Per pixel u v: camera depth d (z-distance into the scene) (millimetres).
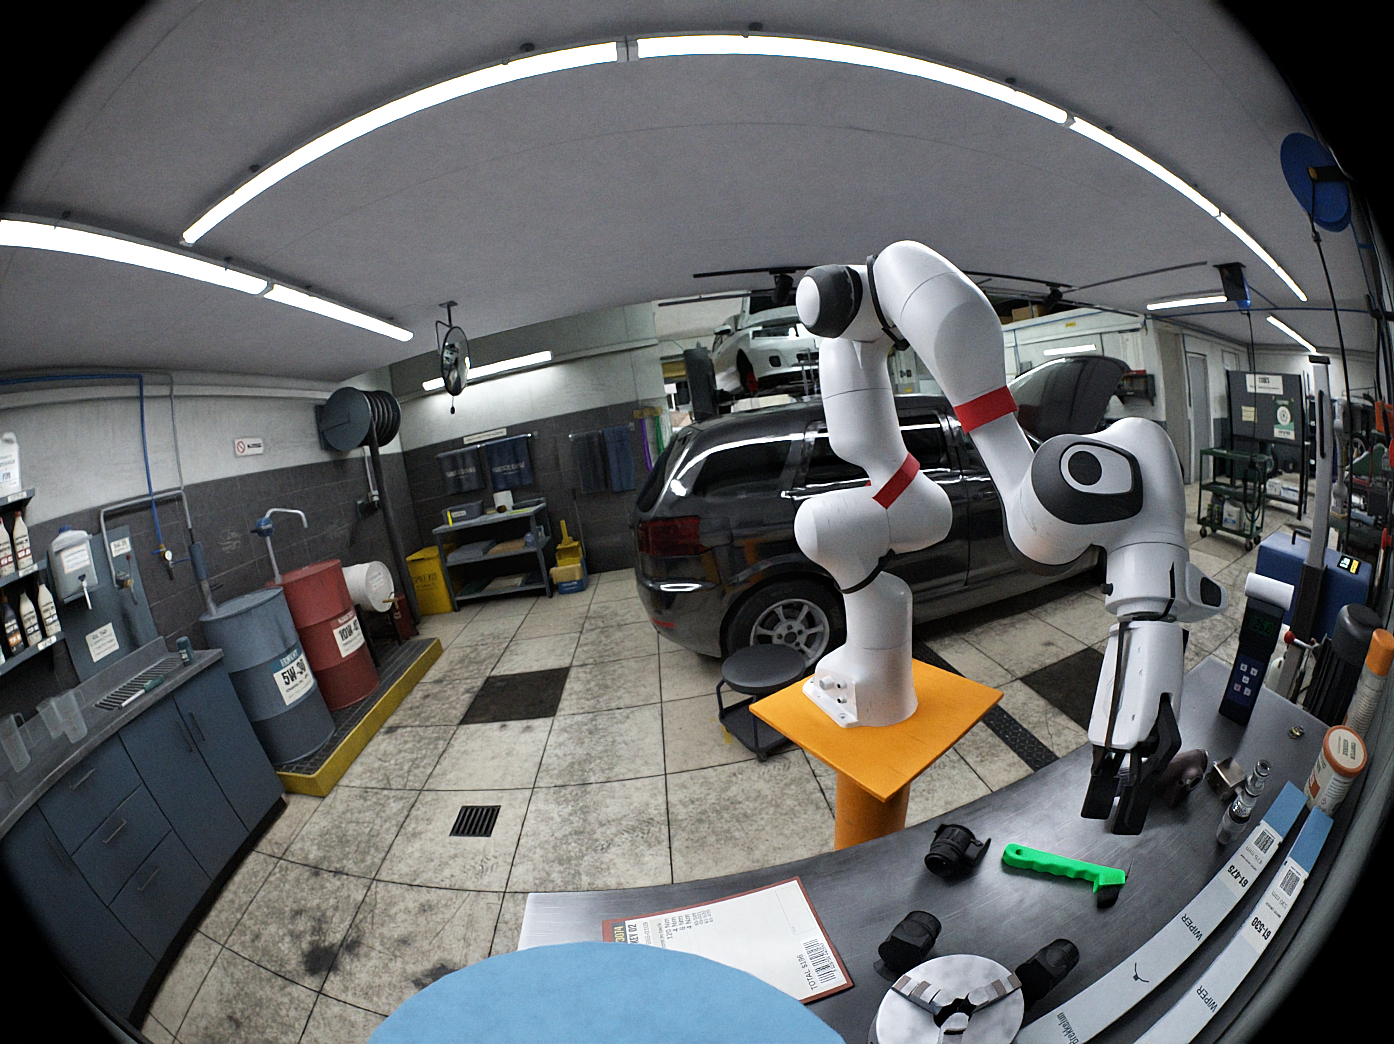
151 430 1405
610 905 426
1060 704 1641
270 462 2559
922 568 2236
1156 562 249
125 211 384
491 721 2438
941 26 606
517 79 831
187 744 1063
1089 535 305
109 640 990
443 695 2774
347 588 2594
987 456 455
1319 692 228
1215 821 223
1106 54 408
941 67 739
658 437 4805
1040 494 324
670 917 400
